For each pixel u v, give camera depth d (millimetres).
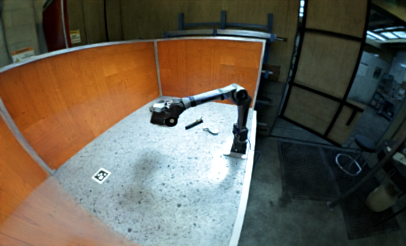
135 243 329
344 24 797
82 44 1255
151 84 1425
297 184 1365
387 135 1451
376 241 483
